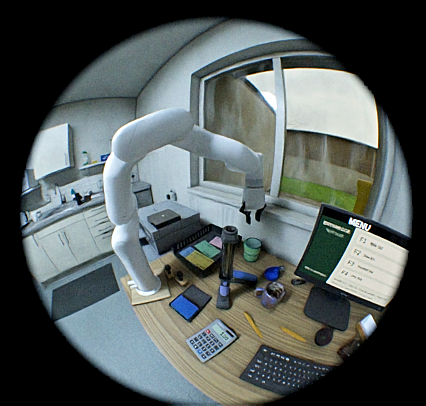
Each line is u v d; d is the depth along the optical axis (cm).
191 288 49.0
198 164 101.8
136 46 31.1
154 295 42.7
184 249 72.7
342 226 26.9
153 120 19.5
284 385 9.8
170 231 72.2
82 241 103.7
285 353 21.1
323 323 26.1
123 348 47.2
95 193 141.1
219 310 40.2
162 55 55.8
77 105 65.8
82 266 107.9
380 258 16.0
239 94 183.6
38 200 61.1
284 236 62.0
